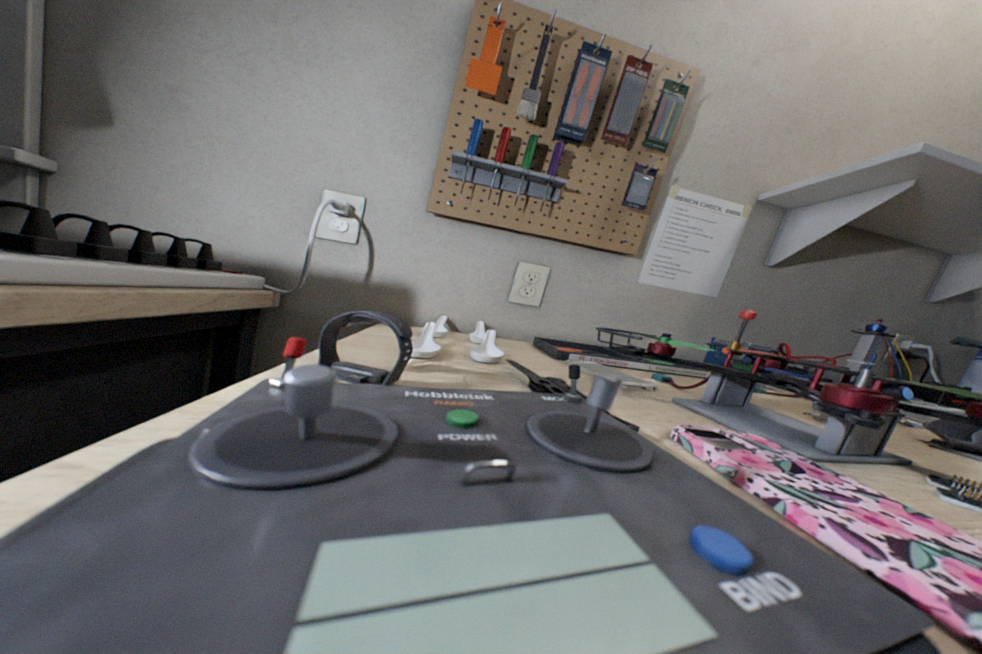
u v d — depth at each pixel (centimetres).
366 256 58.0
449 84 54.5
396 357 32.6
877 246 78.0
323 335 22.8
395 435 9.1
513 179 56.8
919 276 82.5
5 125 44.5
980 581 10.4
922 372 90.5
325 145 53.2
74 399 33.0
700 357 75.9
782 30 62.5
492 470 8.4
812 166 70.1
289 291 52.1
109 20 45.3
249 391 11.0
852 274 78.5
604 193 61.1
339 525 5.7
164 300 33.2
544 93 55.4
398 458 8.2
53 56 45.1
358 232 56.6
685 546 6.6
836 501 14.5
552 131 57.0
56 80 45.7
